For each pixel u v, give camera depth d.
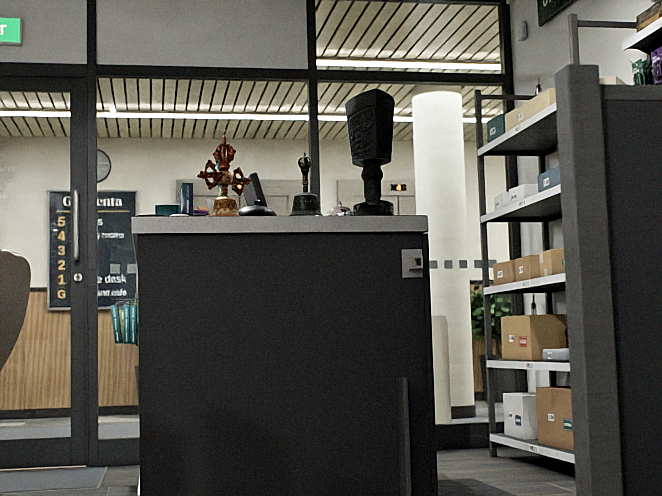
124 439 5.177
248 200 3.727
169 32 5.464
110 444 5.161
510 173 5.724
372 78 5.631
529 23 5.534
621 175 1.433
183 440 2.302
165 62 5.443
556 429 4.359
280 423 2.347
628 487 1.386
